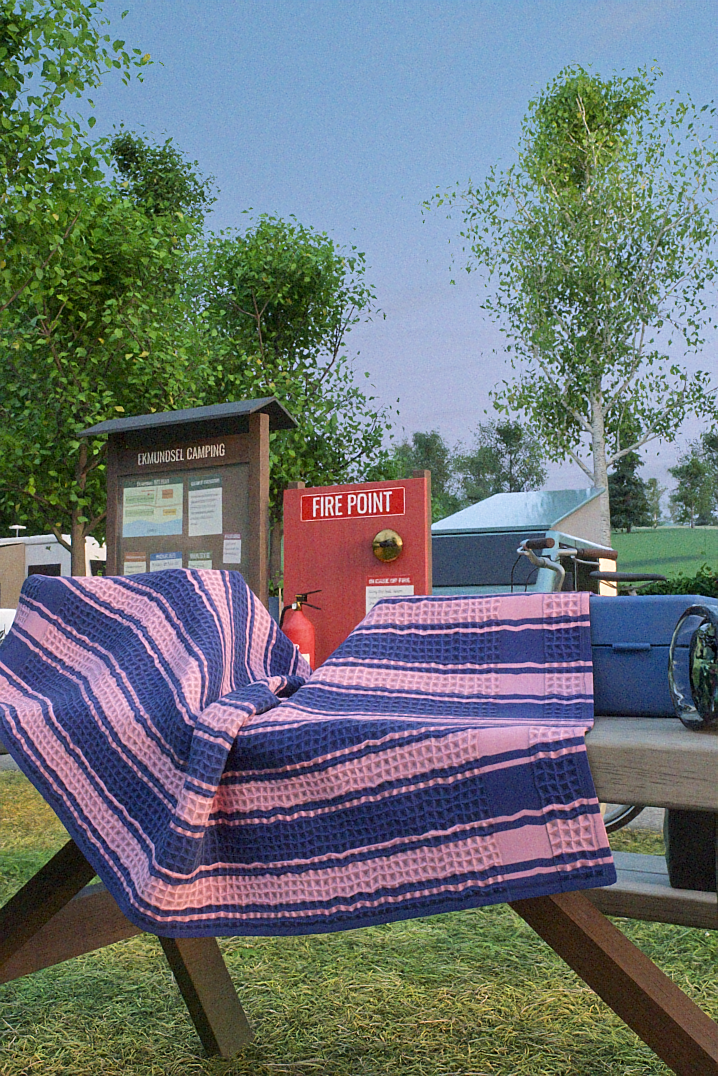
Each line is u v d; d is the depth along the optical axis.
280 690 0.858
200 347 13.045
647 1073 1.903
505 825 0.670
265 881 0.767
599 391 20.531
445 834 0.690
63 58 6.158
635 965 0.980
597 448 20.718
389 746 0.719
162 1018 2.197
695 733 0.682
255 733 0.769
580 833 0.646
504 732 0.682
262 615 1.013
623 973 0.960
